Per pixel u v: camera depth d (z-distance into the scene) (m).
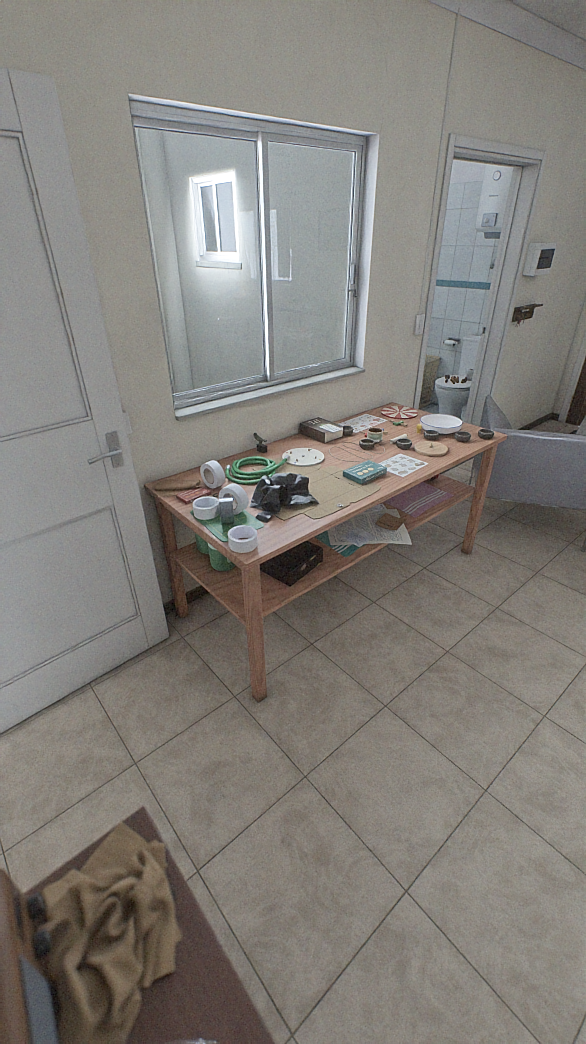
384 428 2.529
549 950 1.256
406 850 1.464
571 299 4.016
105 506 1.752
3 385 1.386
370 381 2.719
